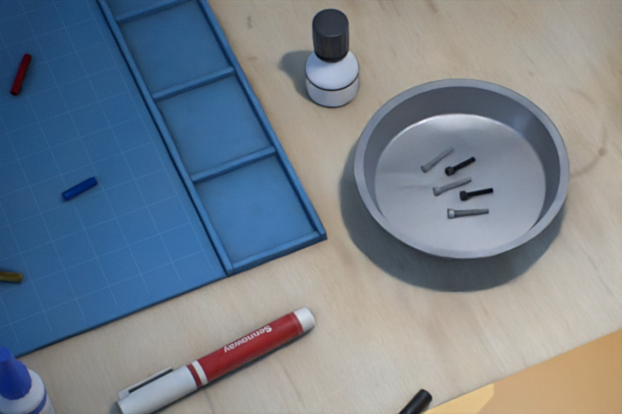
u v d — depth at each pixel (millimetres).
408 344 852
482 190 885
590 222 895
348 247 882
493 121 913
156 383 822
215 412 828
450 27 964
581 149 920
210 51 948
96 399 831
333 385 838
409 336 854
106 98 926
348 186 903
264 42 955
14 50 942
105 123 917
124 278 864
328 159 912
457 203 884
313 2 972
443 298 867
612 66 952
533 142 902
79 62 939
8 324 848
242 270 871
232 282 869
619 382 841
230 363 831
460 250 868
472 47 957
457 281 873
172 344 848
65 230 879
